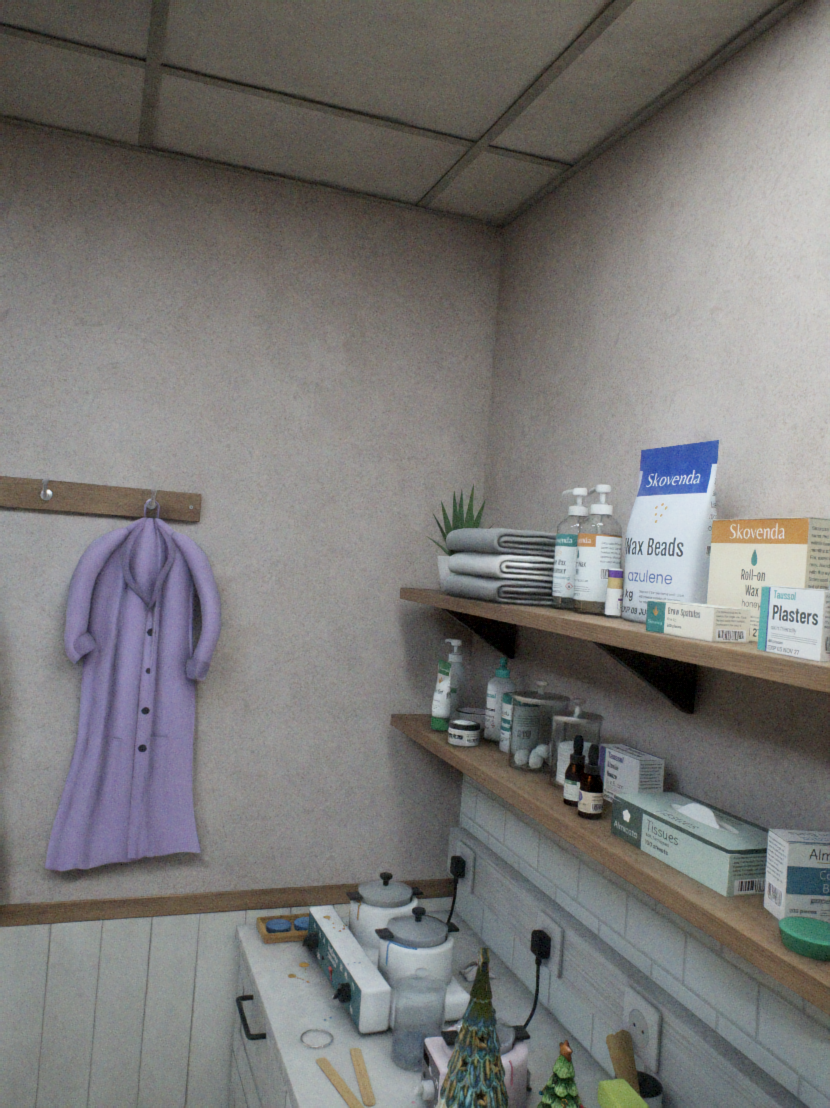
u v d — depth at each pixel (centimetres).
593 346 167.2
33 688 178.5
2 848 177.2
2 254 175.3
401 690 204.4
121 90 160.0
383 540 202.3
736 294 129.9
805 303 116.9
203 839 190.1
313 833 198.1
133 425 183.9
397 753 204.3
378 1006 150.7
